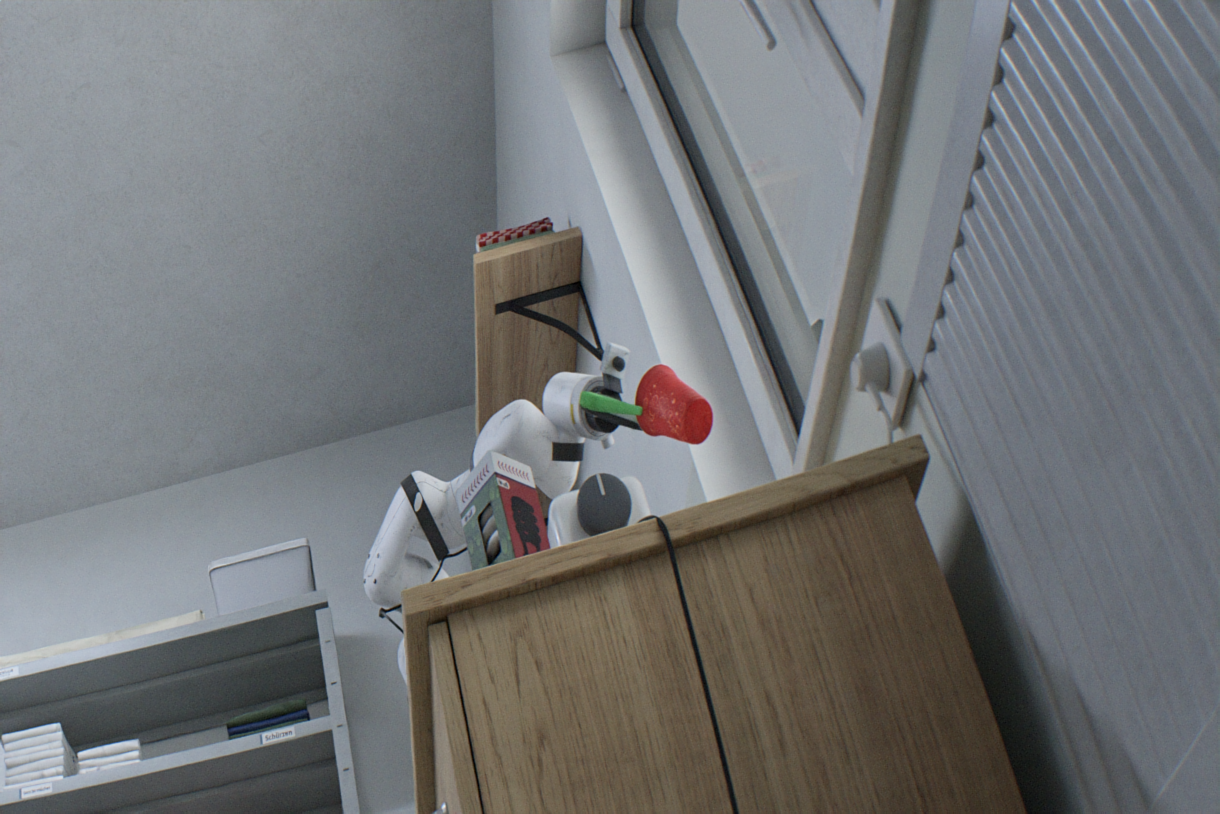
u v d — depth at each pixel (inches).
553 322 101.80
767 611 41.24
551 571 43.91
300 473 156.79
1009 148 30.81
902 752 37.18
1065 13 26.55
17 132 125.95
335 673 123.44
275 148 129.60
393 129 129.12
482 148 131.36
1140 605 26.19
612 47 96.18
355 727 137.45
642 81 90.21
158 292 140.48
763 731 39.09
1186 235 22.75
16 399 148.99
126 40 120.42
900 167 44.34
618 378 71.14
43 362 145.66
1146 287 24.76
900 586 40.17
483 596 44.16
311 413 154.39
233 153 129.61
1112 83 24.96
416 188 134.10
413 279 142.15
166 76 123.28
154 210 133.40
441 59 124.15
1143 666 26.32
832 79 57.53
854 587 40.70
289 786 129.44
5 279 137.60
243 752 121.83
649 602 42.69
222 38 121.07
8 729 140.67
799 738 38.58
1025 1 28.55
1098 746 28.66
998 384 33.22
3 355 144.49
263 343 146.51
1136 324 25.56
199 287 140.49
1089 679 29.14
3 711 138.32
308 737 121.16
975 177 32.77
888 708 38.10
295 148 129.78
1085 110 26.38
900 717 37.81
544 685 42.17
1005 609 39.85
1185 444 23.74
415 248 139.32
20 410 150.16
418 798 53.02
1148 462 25.37
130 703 139.13
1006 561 33.56
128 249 136.38
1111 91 25.06
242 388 150.79
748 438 78.13
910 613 39.55
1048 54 27.71
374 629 143.15
